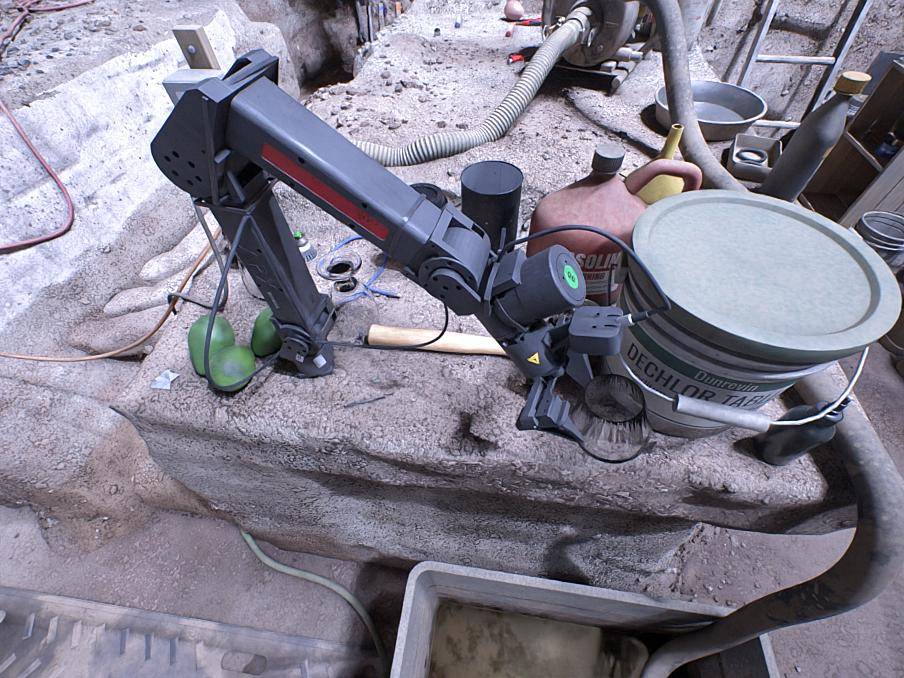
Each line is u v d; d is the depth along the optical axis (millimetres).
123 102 1333
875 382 1571
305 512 925
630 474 552
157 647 1121
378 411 607
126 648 1120
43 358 929
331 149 339
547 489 612
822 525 570
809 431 473
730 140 902
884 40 2191
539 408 417
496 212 635
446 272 371
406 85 1104
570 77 1158
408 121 866
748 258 446
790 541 1238
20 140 1075
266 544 1282
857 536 491
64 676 1088
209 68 617
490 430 582
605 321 390
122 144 1342
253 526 1051
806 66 2272
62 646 1129
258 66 322
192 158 337
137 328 1219
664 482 550
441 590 1043
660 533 881
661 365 476
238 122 317
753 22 2149
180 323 730
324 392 631
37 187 1120
